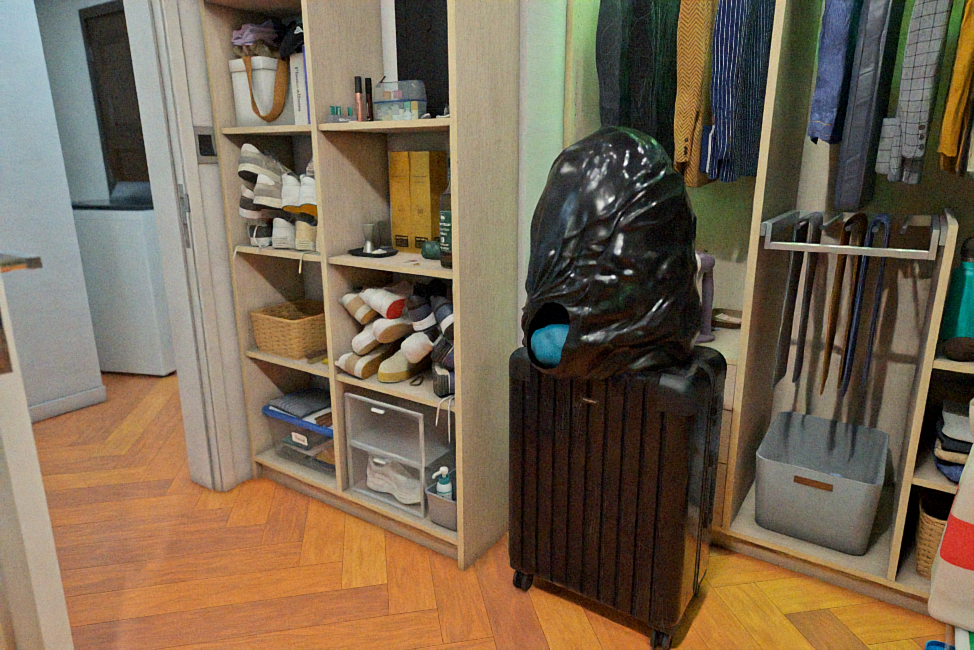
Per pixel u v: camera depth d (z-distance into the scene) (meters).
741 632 1.659
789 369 2.306
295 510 2.234
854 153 1.578
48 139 2.902
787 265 2.208
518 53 1.762
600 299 1.411
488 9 1.620
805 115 2.073
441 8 1.873
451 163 1.609
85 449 2.722
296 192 2.013
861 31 1.519
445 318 1.767
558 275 1.453
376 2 1.990
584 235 1.439
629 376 1.463
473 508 1.896
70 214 3.015
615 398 1.489
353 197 2.019
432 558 1.962
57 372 3.062
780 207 1.937
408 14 1.945
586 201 1.443
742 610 1.738
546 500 1.670
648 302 1.405
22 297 2.901
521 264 1.912
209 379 2.254
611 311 1.406
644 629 1.668
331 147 1.917
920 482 1.641
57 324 3.033
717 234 2.348
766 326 2.027
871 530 1.819
